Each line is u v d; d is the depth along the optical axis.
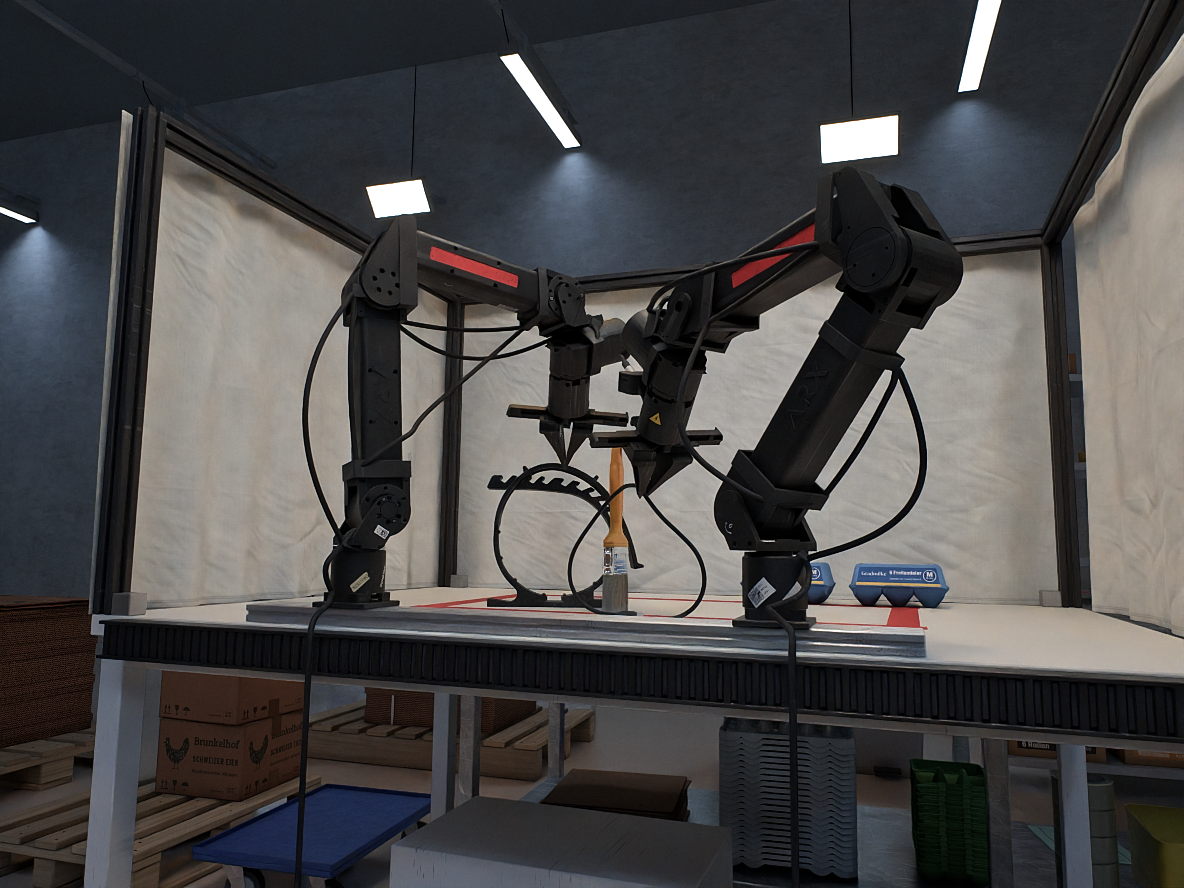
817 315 1.667
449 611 0.901
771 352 1.690
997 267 1.554
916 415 0.725
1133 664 0.695
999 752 1.648
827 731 1.838
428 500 1.836
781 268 0.786
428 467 1.843
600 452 1.783
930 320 1.589
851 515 1.588
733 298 0.840
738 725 1.893
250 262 1.345
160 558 1.169
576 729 4.070
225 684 2.625
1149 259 1.025
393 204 7.857
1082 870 1.346
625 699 0.762
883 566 1.372
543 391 1.859
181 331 1.212
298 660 0.892
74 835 2.268
